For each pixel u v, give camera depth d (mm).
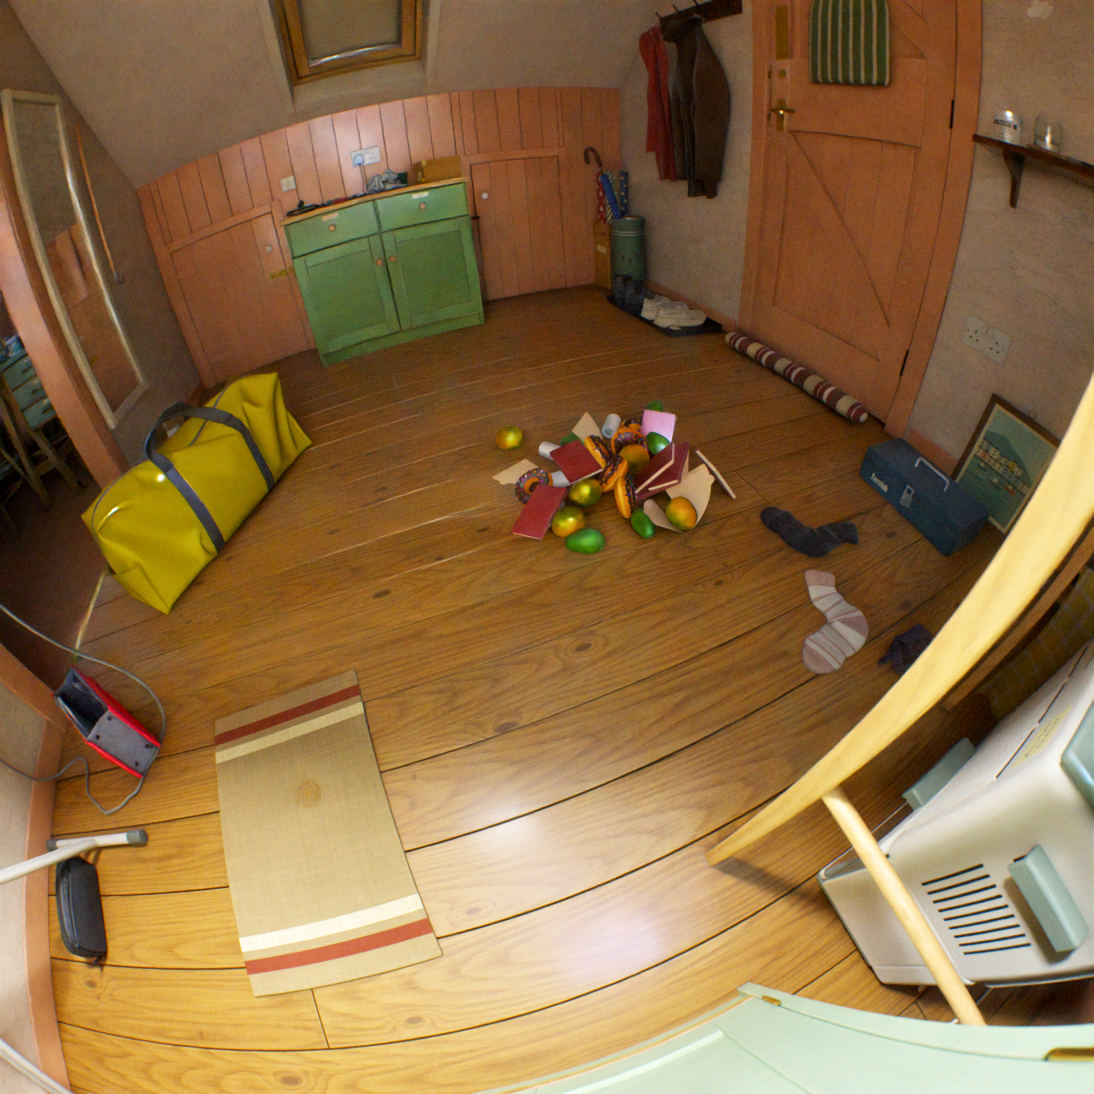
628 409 1519
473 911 556
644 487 1147
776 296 1699
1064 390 737
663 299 2116
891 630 853
